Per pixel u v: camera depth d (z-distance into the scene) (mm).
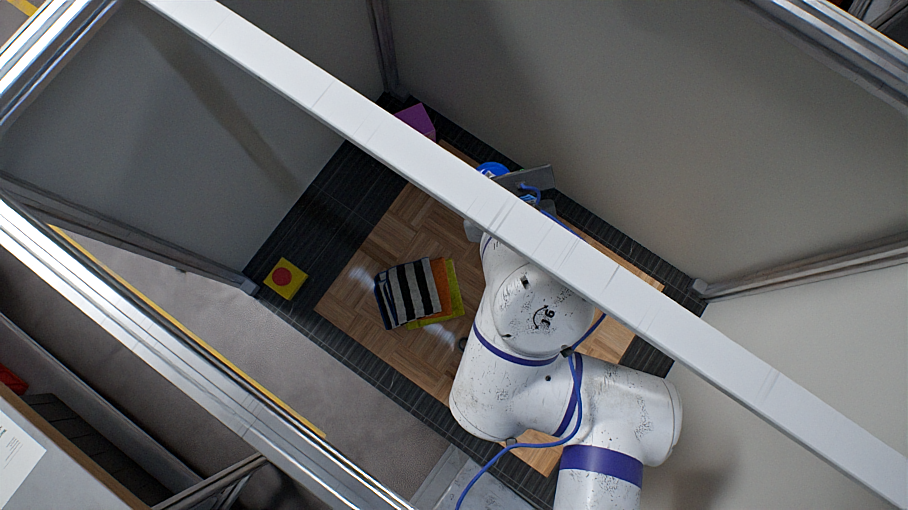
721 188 798
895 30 1856
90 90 541
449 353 1107
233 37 426
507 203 399
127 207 700
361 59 1037
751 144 675
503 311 472
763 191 741
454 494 1127
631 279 388
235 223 989
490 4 759
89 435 1521
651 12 592
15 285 1880
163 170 720
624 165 917
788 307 829
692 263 1083
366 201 1176
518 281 463
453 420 1080
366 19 959
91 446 1477
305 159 1087
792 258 839
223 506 1549
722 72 602
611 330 1121
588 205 1155
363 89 1129
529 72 850
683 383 1007
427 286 1102
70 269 401
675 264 1139
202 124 735
